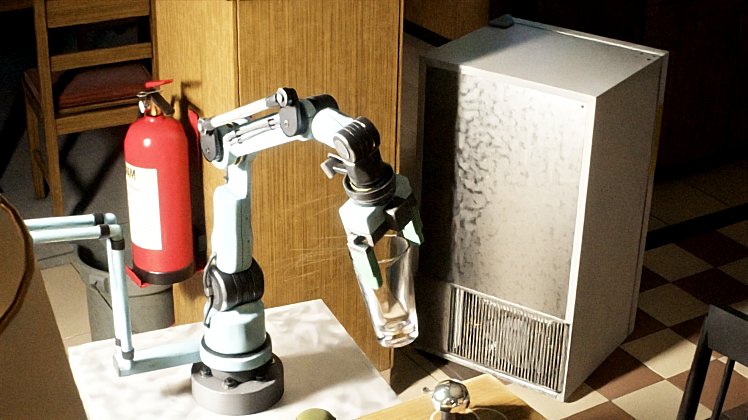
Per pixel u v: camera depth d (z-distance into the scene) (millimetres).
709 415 3196
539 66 2982
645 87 3054
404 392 3271
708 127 4443
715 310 1917
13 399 460
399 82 2813
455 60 3004
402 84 5380
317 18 2621
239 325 2000
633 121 3050
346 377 2163
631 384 3323
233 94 2598
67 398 518
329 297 2975
